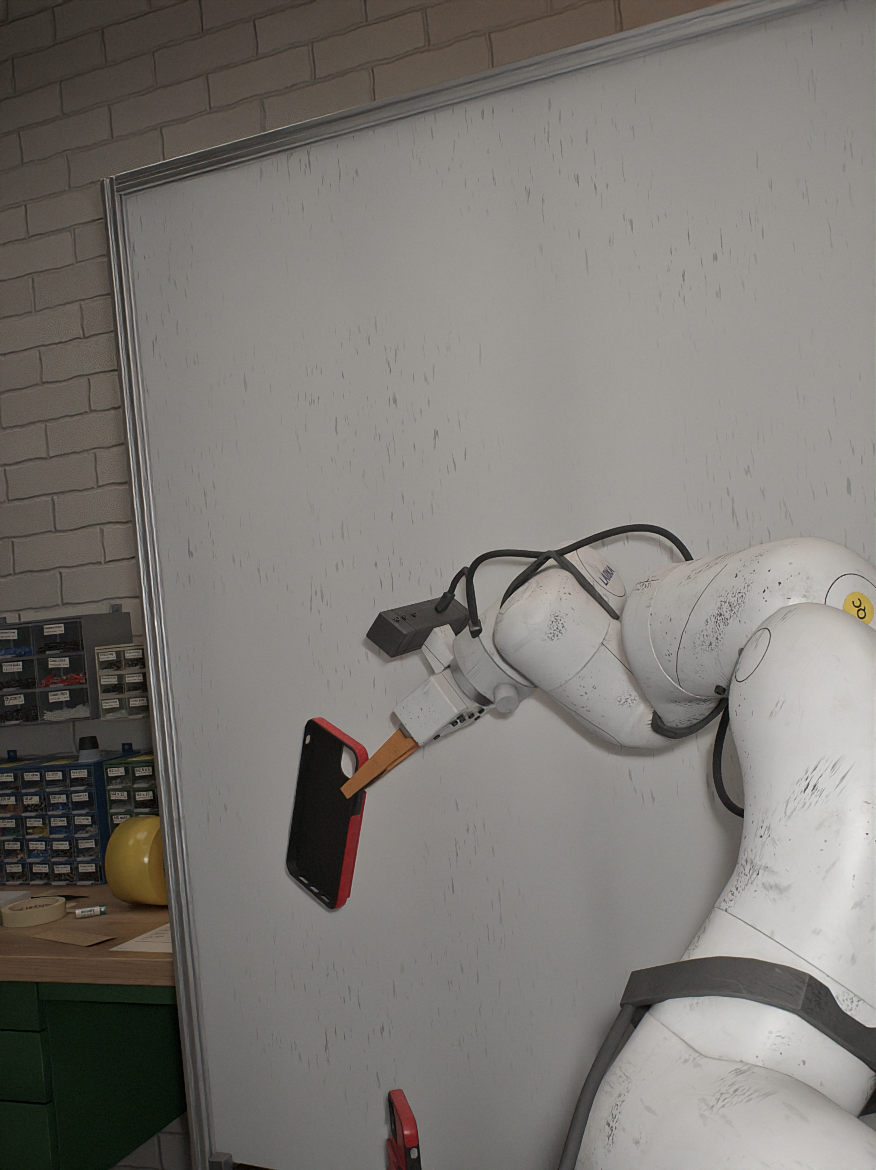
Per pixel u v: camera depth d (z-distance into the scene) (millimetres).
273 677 1265
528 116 1153
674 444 1103
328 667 1243
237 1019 1297
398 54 2126
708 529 1096
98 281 2376
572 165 1133
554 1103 1158
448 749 1196
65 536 2418
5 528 2475
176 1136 2343
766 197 1065
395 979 1229
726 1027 439
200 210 1293
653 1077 435
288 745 1260
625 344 1116
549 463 1154
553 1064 1158
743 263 1075
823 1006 430
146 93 2326
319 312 1244
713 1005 445
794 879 452
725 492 1090
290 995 1265
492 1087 1185
